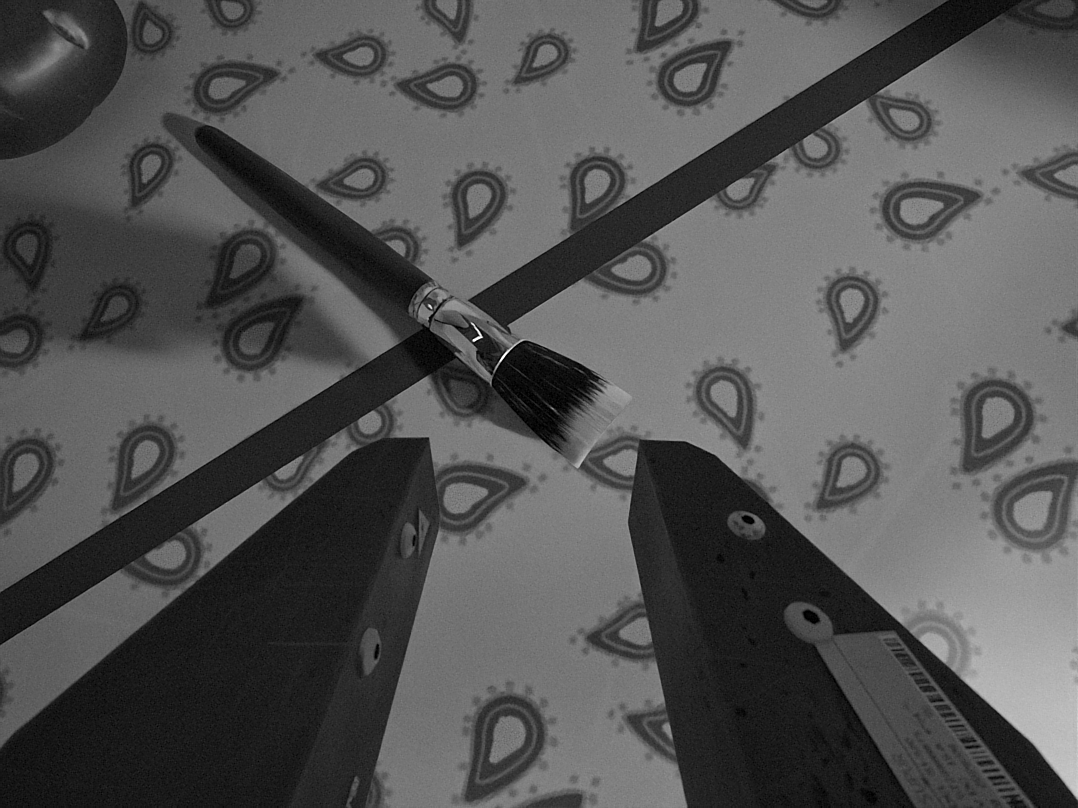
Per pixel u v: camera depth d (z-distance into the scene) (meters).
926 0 0.176
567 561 0.152
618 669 0.146
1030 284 0.158
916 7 0.176
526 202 0.172
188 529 0.159
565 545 0.152
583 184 0.172
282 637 0.060
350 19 0.187
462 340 0.144
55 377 0.170
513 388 0.139
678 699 0.070
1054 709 0.139
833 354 0.158
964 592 0.145
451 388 0.162
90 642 0.155
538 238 0.169
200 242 0.175
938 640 0.143
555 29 0.182
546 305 0.165
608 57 0.179
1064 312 0.156
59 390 0.169
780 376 0.158
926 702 0.054
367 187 0.176
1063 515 0.147
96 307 0.173
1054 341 0.155
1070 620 0.142
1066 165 0.164
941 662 0.059
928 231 0.163
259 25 0.189
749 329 0.160
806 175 0.168
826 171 0.168
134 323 0.172
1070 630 0.142
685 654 0.066
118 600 0.157
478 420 0.160
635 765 0.142
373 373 0.164
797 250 0.164
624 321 0.163
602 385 0.136
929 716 0.053
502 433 0.159
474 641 0.149
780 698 0.054
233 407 0.165
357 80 0.183
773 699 0.054
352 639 0.060
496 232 0.170
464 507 0.156
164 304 0.172
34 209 0.181
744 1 0.180
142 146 0.183
